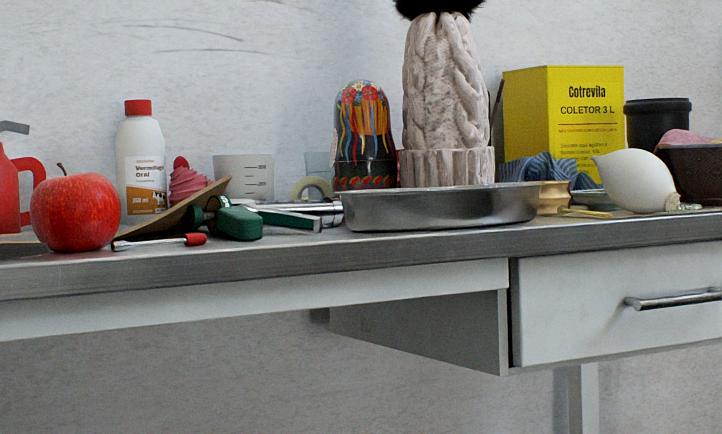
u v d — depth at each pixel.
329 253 1.033
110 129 1.466
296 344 1.607
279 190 1.586
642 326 1.254
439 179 1.272
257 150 1.568
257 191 1.411
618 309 1.236
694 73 1.966
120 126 1.378
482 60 1.747
